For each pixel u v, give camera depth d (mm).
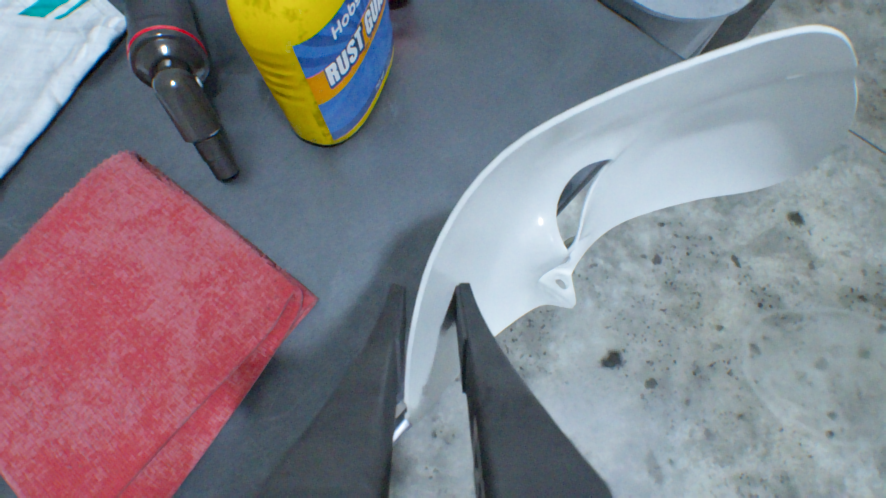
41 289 272
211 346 260
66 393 255
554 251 179
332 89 267
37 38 351
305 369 276
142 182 286
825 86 151
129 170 285
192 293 271
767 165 204
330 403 96
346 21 243
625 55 341
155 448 243
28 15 359
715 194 224
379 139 323
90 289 273
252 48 233
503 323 183
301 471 79
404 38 348
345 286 291
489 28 350
